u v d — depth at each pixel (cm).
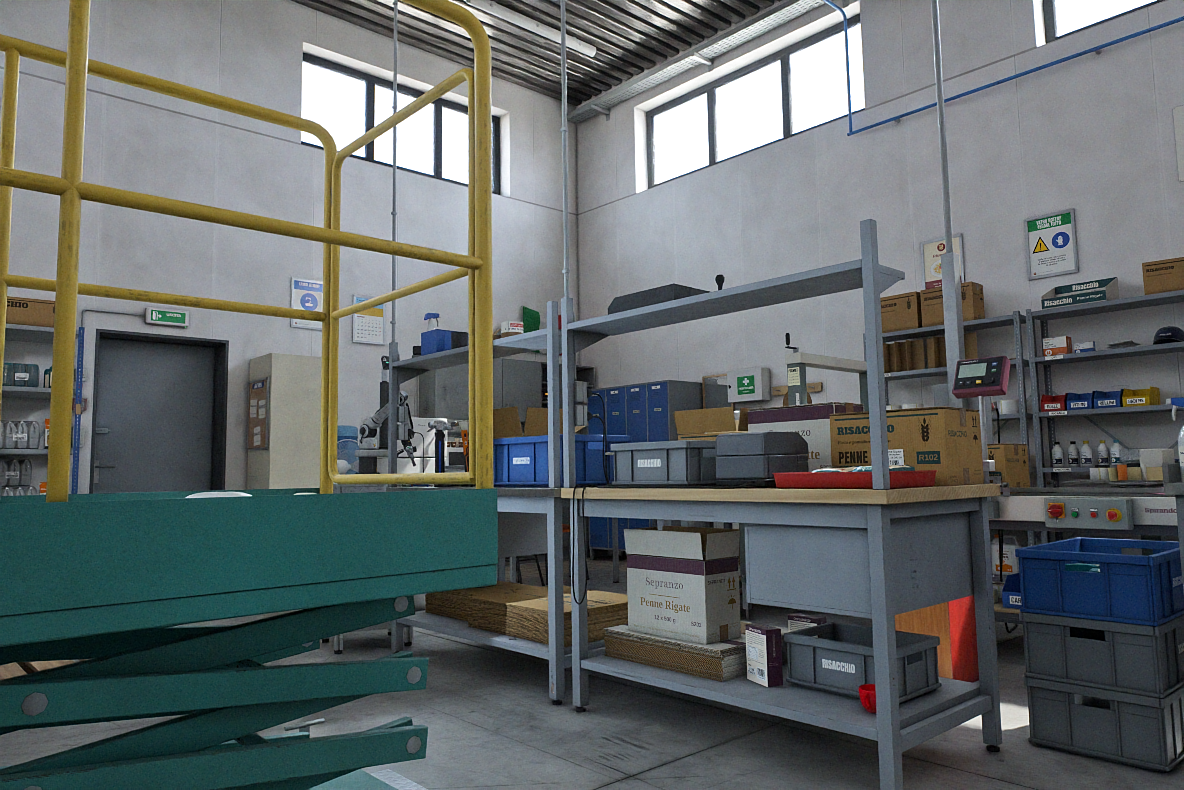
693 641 299.5
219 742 136.4
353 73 837.5
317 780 146.6
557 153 987.7
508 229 928.9
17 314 568.8
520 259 936.8
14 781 113.9
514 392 874.2
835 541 246.2
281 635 144.6
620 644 322.2
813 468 305.1
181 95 195.9
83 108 118.9
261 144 748.9
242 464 714.4
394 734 151.7
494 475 379.0
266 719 141.7
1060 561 271.6
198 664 135.3
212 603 124.2
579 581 325.1
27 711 115.4
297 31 781.0
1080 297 556.3
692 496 281.0
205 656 136.1
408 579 146.2
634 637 317.8
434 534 150.2
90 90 660.0
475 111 167.1
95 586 114.2
